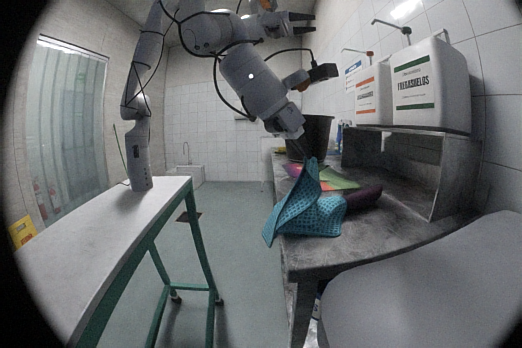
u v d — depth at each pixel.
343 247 0.277
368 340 0.073
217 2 1.745
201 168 3.292
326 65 0.269
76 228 0.189
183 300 0.804
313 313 0.583
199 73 3.038
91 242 0.176
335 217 0.383
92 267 0.128
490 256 0.081
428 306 0.072
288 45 3.073
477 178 0.307
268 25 0.306
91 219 0.243
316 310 0.565
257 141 3.396
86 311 0.062
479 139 0.307
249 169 3.486
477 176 0.305
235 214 2.153
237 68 0.236
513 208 0.171
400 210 0.392
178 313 0.689
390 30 0.649
